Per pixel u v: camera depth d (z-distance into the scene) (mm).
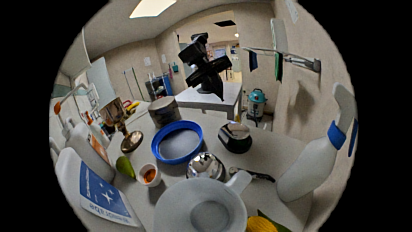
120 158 226
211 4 773
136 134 373
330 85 80
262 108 1491
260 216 103
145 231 99
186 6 780
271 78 1344
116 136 433
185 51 172
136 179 225
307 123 277
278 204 121
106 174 189
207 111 2215
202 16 1141
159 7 587
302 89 349
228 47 5015
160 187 208
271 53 1061
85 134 144
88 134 169
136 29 1027
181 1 583
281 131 792
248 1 482
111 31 517
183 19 1330
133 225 85
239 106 947
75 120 205
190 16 1219
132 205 156
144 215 139
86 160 123
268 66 1248
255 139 287
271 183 169
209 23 1825
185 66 2624
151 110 351
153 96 2934
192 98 656
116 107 249
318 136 168
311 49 126
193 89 827
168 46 2085
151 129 424
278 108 1221
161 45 2163
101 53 959
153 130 415
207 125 383
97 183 90
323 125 142
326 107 124
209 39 4163
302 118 343
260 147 260
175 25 1523
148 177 205
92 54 645
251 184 184
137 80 2287
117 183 205
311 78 216
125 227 63
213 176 179
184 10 923
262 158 230
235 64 5723
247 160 237
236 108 2142
